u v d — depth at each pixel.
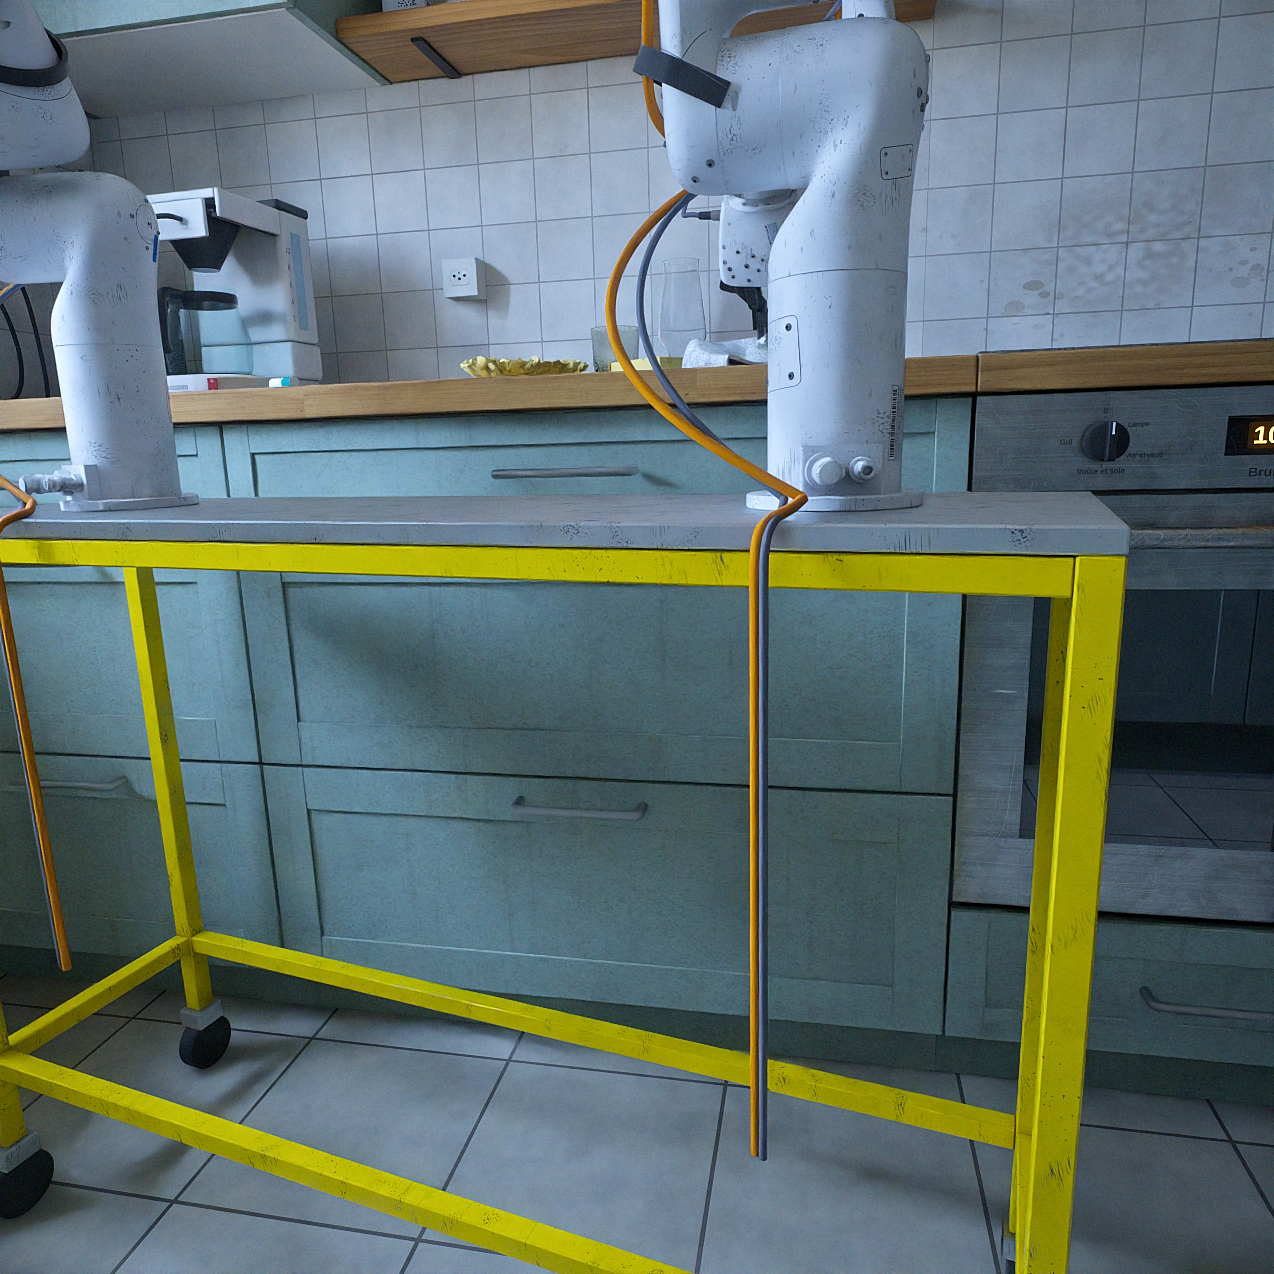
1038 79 1.414
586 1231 1.002
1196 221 1.411
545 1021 1.040
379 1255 0.980
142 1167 1.111
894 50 0.572
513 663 1.160
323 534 0.680
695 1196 1.044
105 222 0.850
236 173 1.700
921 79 0.585
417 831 1.240
